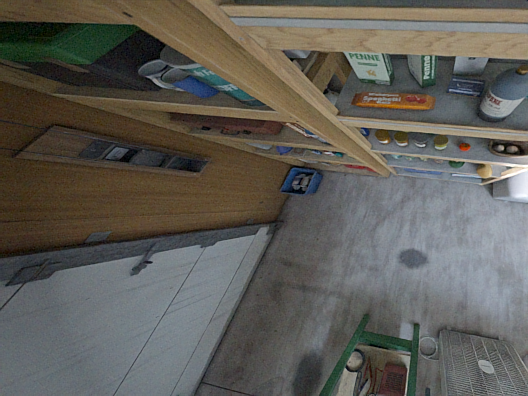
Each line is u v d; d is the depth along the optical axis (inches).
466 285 55.14
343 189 70.28
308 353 50.34
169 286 39.17
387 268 58.13
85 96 23.09
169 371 41.72
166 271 38.29
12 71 21.27
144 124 33.29
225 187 48.23
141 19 9.90
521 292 53.72
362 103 22.72
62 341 27.99
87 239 29.55
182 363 43.95
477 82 22.57
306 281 57.74
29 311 25.17
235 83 15.31
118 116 30.48
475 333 50.33
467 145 34.02
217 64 13.21
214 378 49.14
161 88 22.78
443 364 39.45
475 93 22.74
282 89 18.76
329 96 30.71
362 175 72.39
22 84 21.88
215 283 48.16
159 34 10.83
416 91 24.48
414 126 22.46
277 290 57.10
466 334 49.62
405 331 51.28
